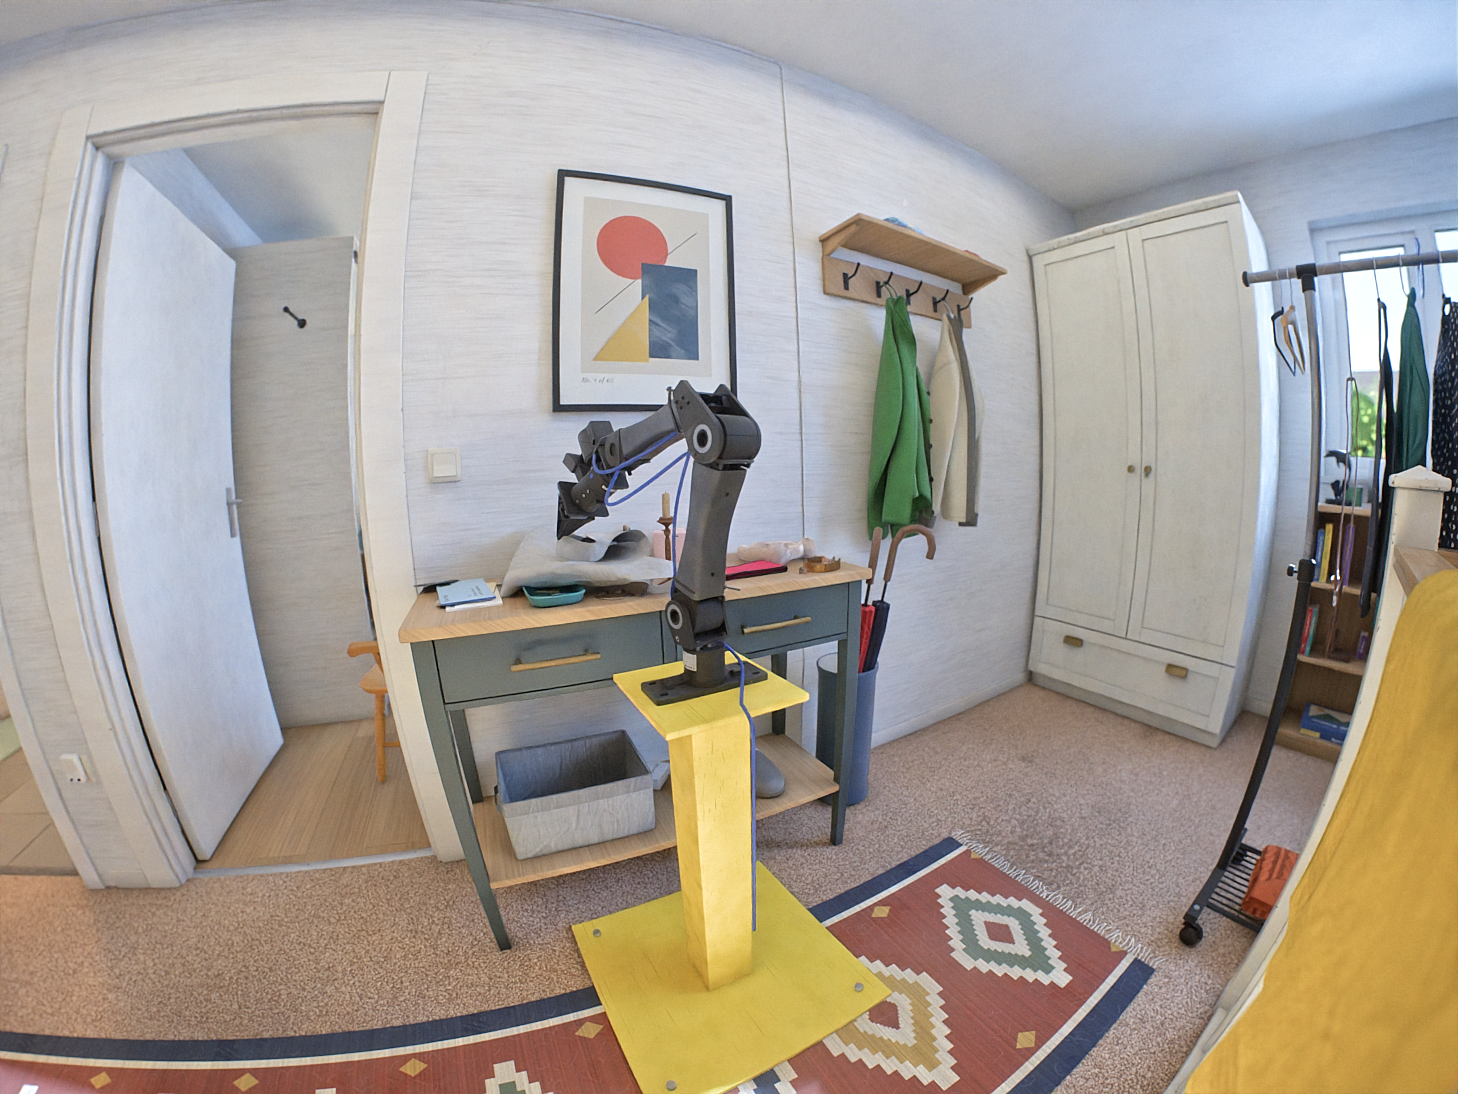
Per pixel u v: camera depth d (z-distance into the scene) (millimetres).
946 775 1598
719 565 750
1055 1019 660
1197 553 1465
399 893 1051
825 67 1312
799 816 1460
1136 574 1701
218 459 1390
